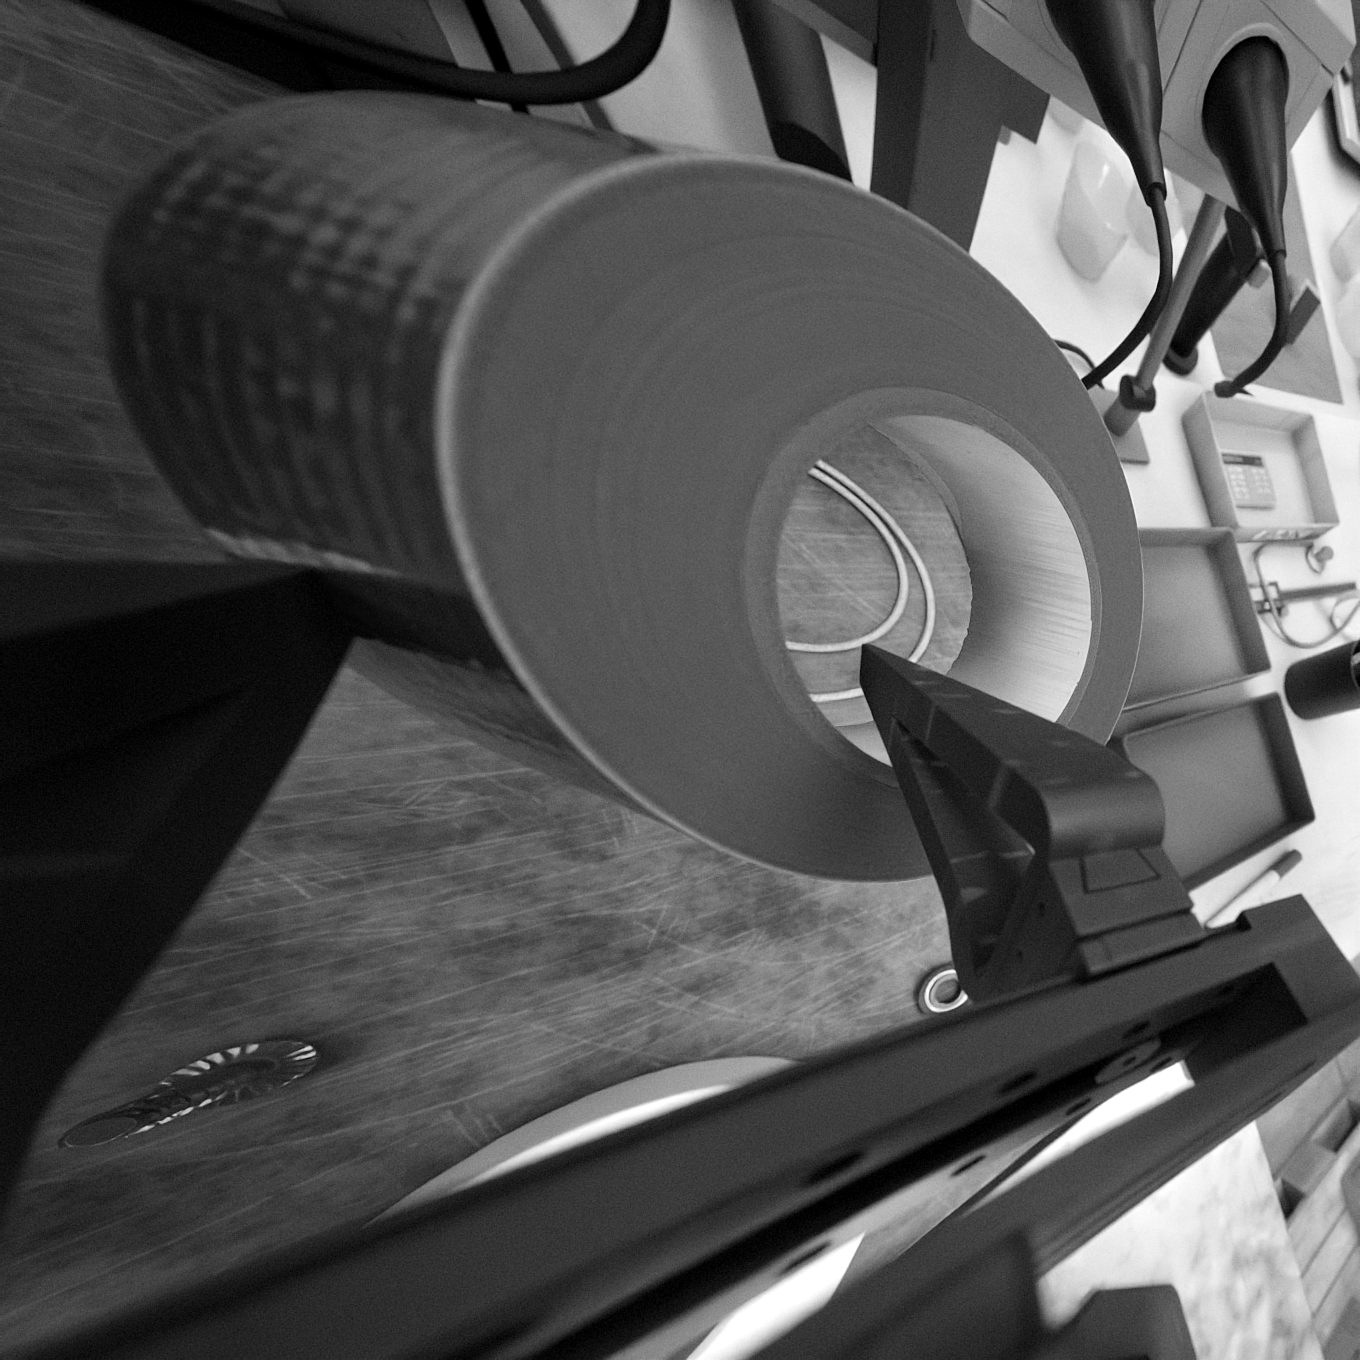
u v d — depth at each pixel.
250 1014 0.259
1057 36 0.233
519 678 0.077
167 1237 0.253
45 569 0.069
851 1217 0.064
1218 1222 0.592
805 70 0.399
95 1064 0.248
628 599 0.081
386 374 0.071
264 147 0.083
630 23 0.332
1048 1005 0.065
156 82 0.282
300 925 0.265
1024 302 0.536
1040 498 0.142
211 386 0.080
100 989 0.066
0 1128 0.062
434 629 0.079
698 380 0.082
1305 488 0.700
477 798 0.286
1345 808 0.699
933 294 0.104
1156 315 0.250
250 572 0.079
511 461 0.072
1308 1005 0.083
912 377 0.103
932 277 0.103
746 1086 0.051
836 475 0.377
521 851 0.291
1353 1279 1.617
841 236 0.092
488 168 0.076
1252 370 0.326
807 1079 0.053
